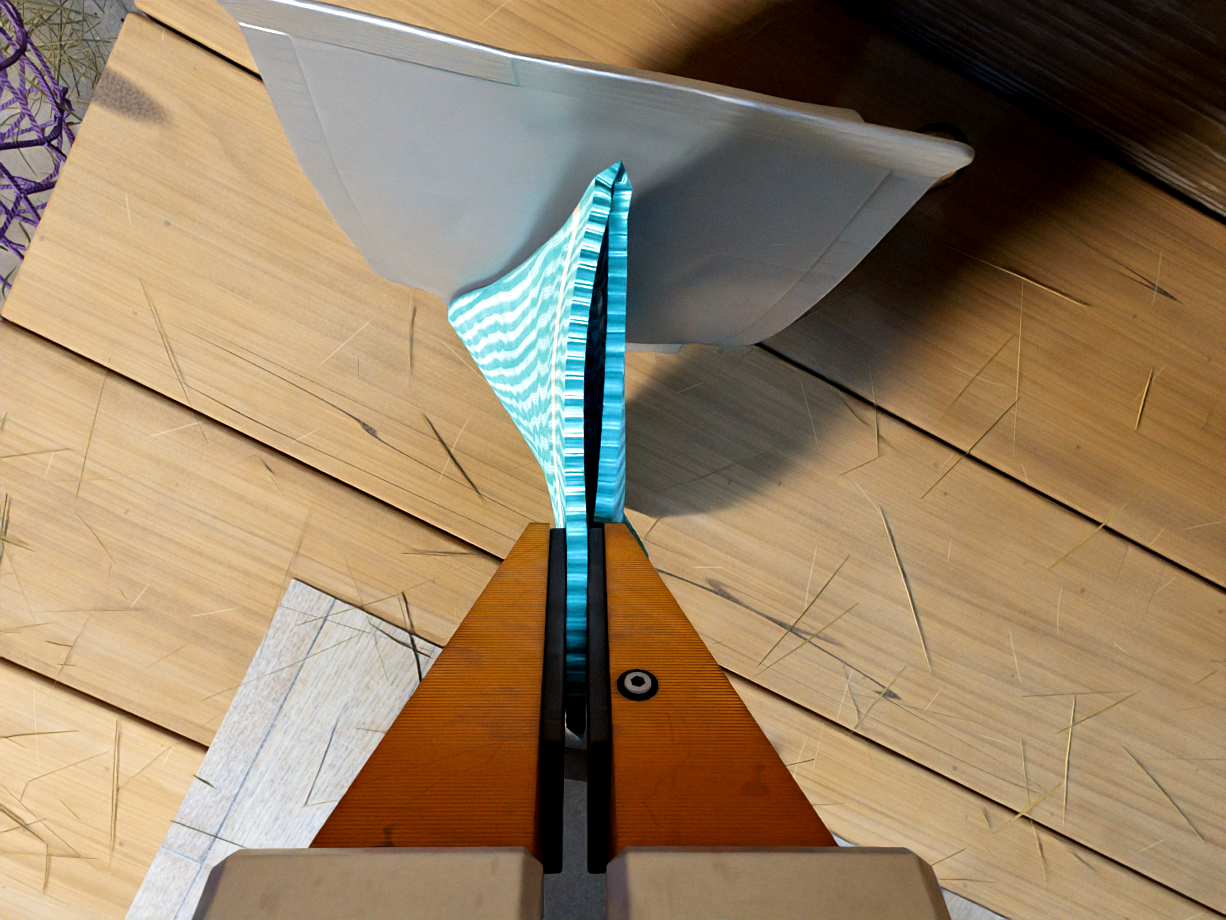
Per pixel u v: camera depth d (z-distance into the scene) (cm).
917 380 40.5
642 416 40.3
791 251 17.0
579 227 12.2
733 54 38.2
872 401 40.8
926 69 38.6
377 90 14.2
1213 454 41.6
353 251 38.7
